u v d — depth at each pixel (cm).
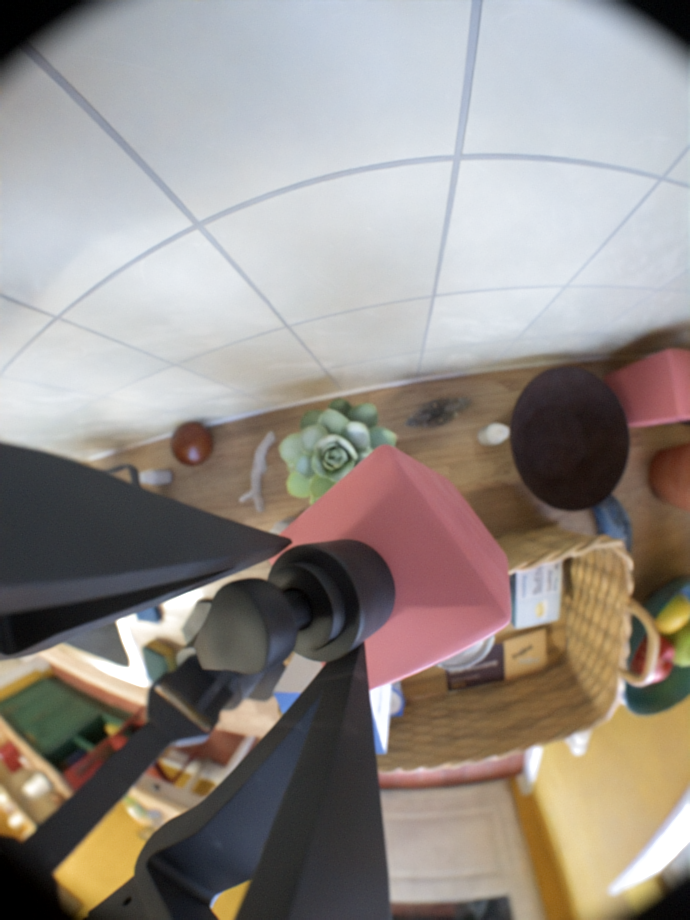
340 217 9.4
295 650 7.2
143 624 44.7
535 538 29.2
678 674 24.4
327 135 5.7
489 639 24.2
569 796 61.9
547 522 33.6
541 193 7.8
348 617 6.6
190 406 30.8
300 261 11.8
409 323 20.2
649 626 17.0
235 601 5.2
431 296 16.5
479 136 5.6
